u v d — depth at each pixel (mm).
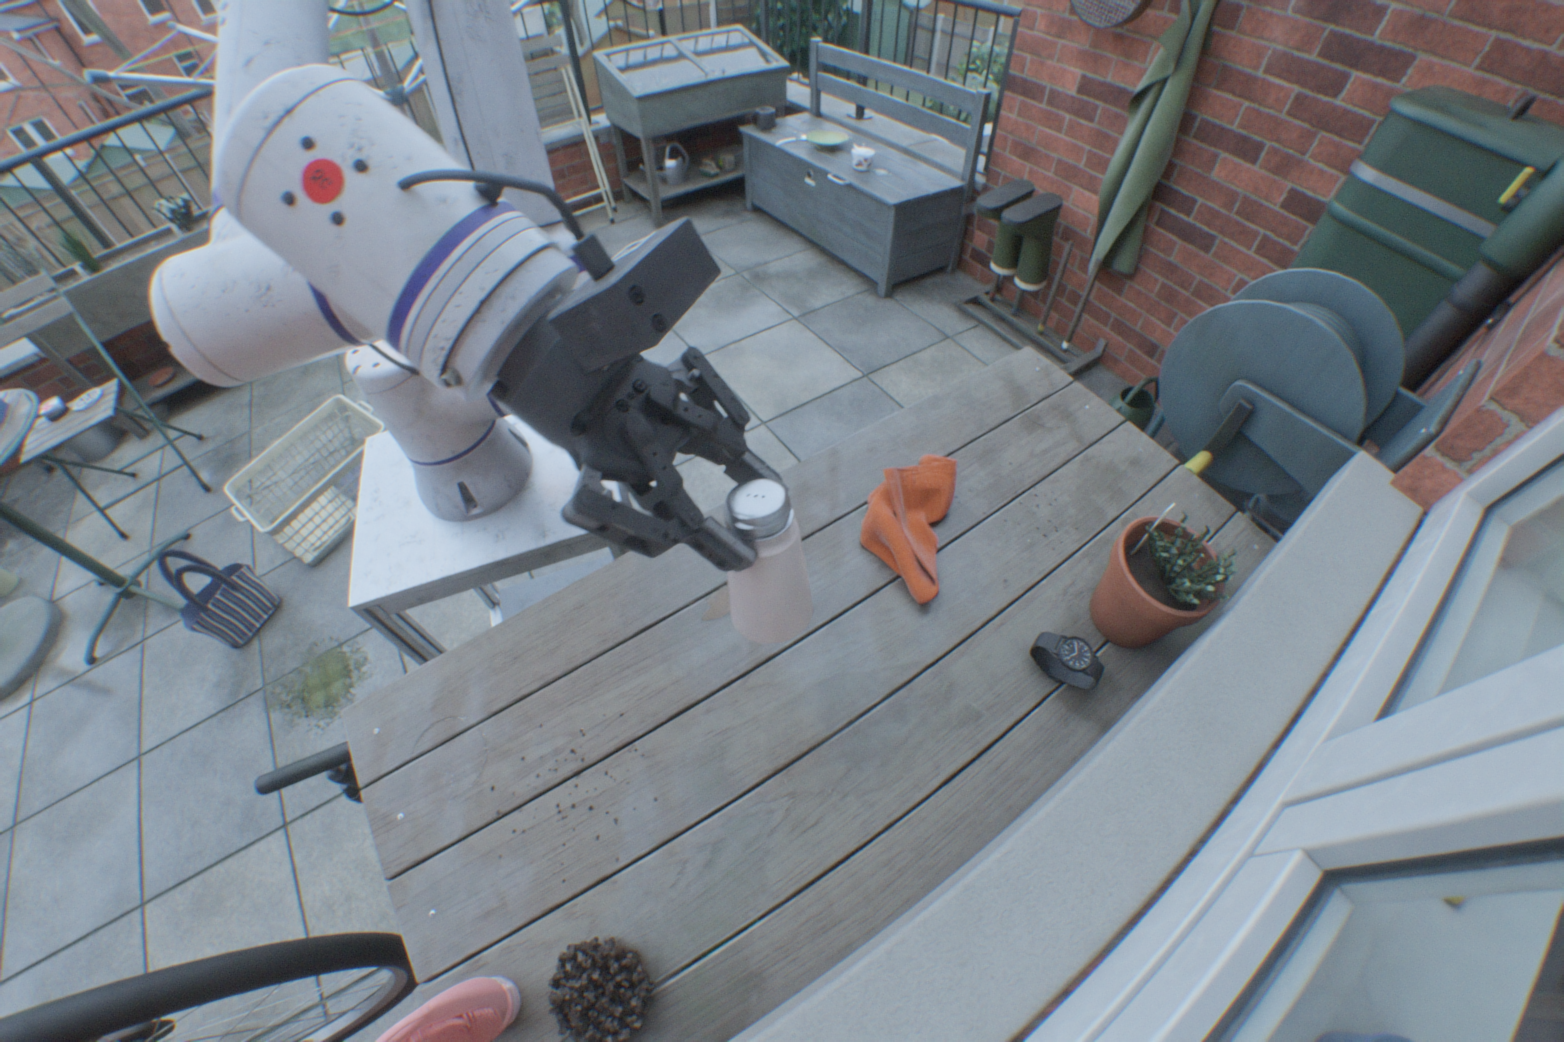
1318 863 256
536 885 475
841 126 2696
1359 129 1120
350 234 225
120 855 1167
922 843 493
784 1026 318
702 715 571
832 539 688
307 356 359
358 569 815
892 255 2281
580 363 276
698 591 653
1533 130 717
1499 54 847
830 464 755
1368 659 375
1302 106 1196
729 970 436
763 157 2631
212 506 1876
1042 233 1914
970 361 2193
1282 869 258
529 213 641
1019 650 600
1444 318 804
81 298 1690
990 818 503
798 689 585
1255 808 337
